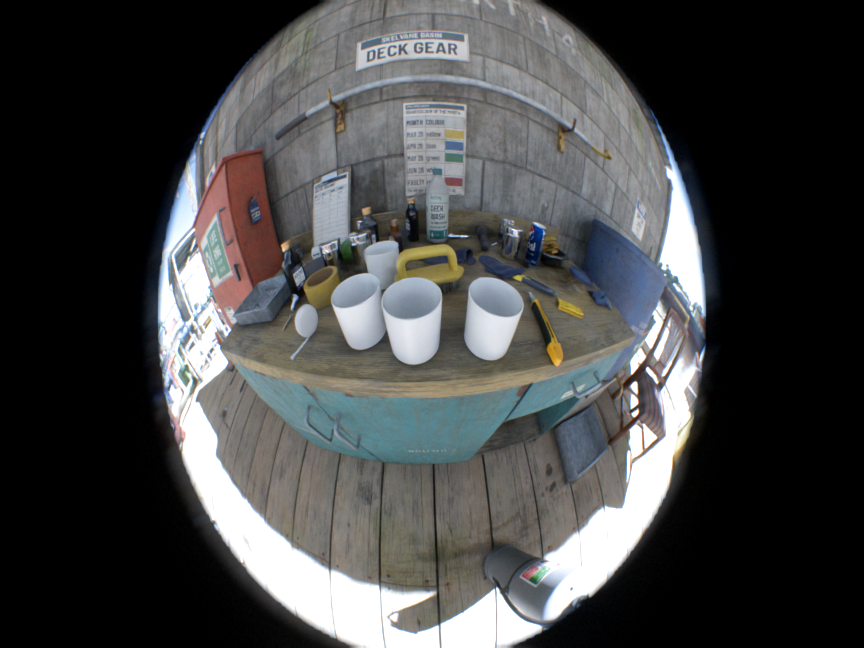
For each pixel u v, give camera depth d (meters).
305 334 0.248
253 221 0.353
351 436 0.427
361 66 0.246
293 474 0.572
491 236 0.673
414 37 0.184
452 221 0.639
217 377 0.751
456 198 0.631
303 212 0.582
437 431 0.365
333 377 0.210
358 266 0.420
